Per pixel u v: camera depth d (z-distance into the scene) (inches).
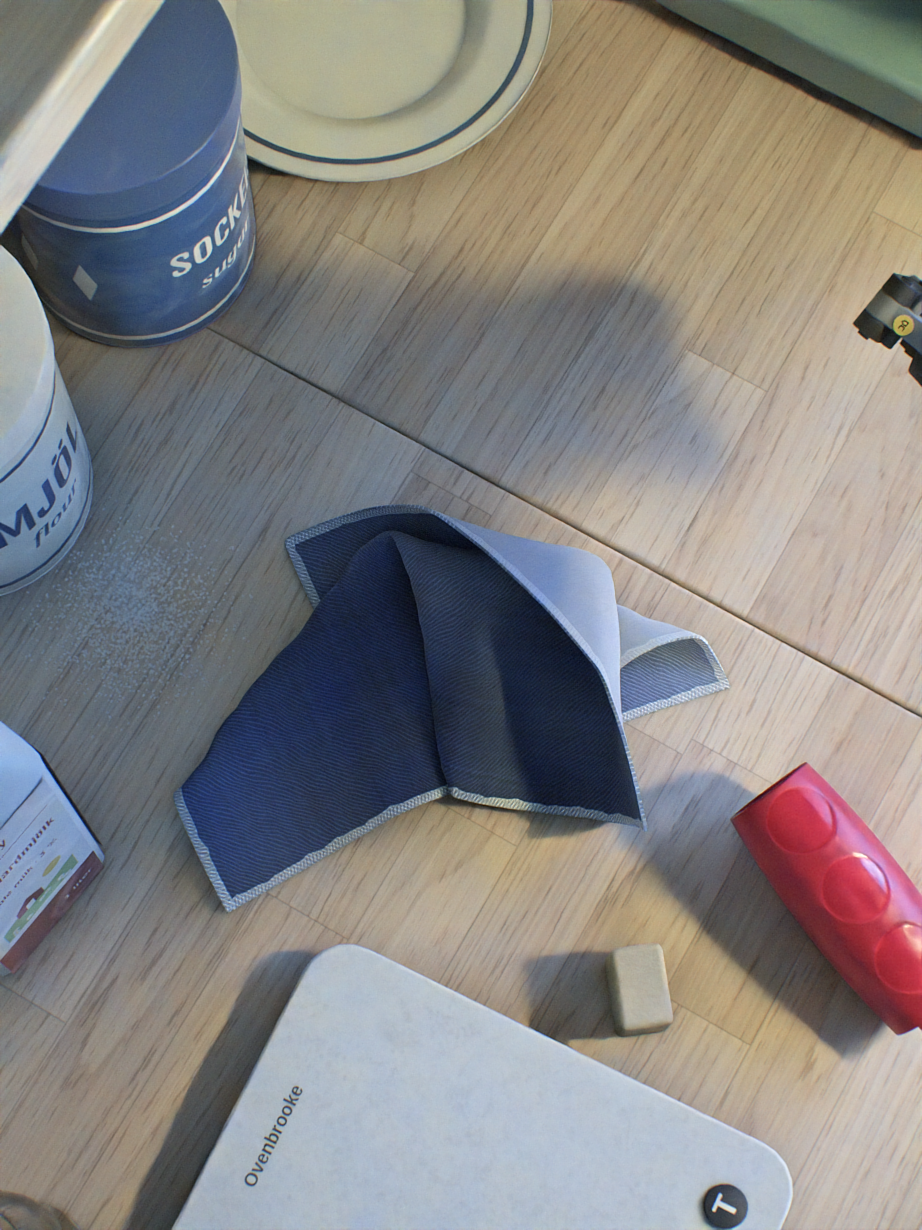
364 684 39.28
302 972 37.79
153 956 38.48
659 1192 36.82
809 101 43.29
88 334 41.32
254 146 42.05
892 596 40.50
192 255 38.82
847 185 42.80
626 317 41.96
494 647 38.86
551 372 41.63
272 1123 37.03
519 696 39.20
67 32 19.45
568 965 38.55
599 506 40.90
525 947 38.62
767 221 42.56
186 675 39.89
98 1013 38.20
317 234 42.35
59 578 40.36
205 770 38.77
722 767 39.57
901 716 39.88
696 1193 36.82
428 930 38.68
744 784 39.49
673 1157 36.98
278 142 42.12
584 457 41.17
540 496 40.94
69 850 36.00
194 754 39.49
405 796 38.79
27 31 19.45
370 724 39.16
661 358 41.74
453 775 38.85
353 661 39.30
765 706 39.89
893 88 41.63
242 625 40.17
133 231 37.11
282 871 38.85
